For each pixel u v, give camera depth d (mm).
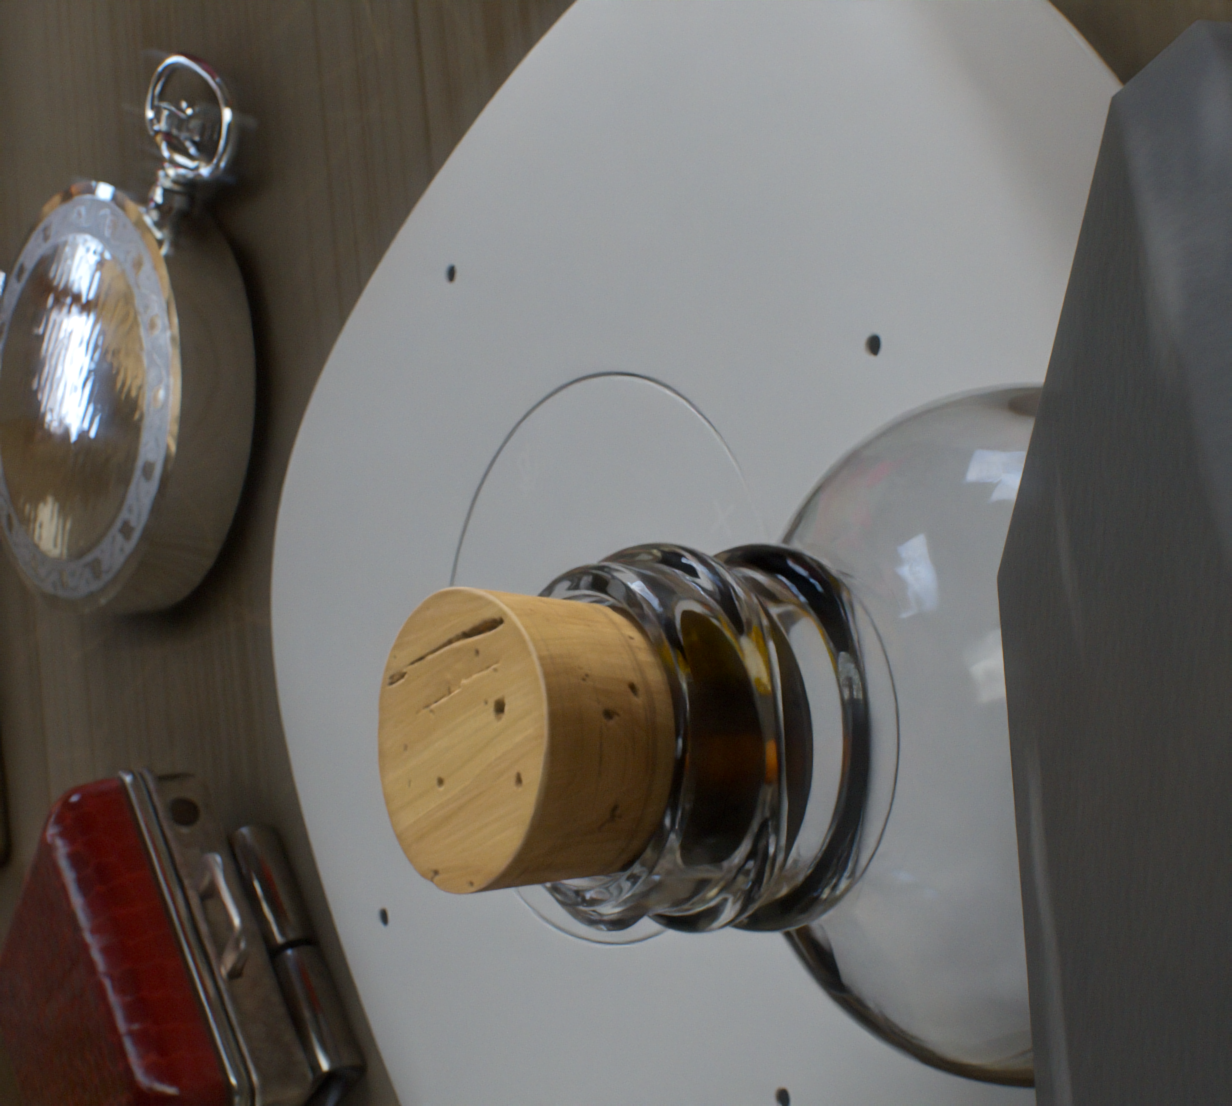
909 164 251
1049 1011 81
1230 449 68
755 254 262
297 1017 364
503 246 290
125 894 364
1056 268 243
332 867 312
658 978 270
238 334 380
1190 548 69
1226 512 67
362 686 306
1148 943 71
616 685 167
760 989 259
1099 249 79
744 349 263
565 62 285
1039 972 82
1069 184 250
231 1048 355
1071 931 79
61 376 393
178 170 386
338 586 310
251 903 372
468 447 293
